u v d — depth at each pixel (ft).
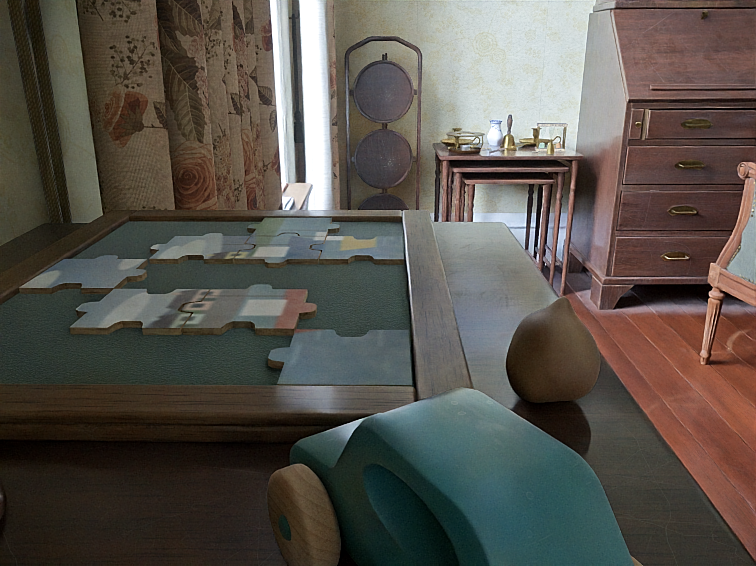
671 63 7.372
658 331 7.412
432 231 1.688
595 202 8.286
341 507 0.604
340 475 0.592
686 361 6.696
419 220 1.799
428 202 9.484
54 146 2.078
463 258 1.619
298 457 0.677
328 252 1.527
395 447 0.505
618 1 7.680
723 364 6.630
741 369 6.524
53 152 2.082
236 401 0.872
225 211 1.911
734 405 5.863
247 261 1.485
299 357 1.004
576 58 8.803
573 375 0.889
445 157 7.894
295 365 0.978
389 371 0.958
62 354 1.047
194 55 2.105
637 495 0.755
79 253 1.573
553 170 7.927
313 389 0.902
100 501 0.749
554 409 0.936
